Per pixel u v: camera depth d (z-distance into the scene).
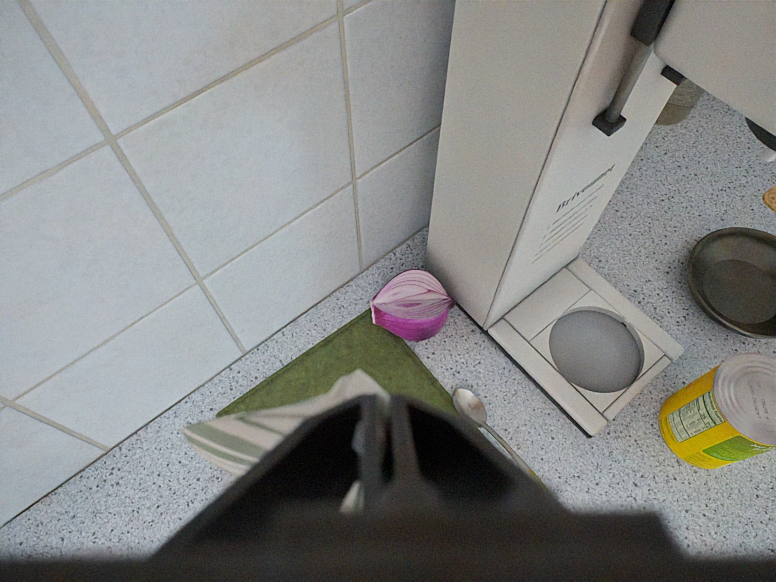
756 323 0.578
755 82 0.241
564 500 0.508
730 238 0.608
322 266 0.545
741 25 0.233
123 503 0.510
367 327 0.582
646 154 0.683
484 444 0.078
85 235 0.329
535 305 0.570
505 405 0.547
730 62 0.245
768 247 0.603
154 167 0.327
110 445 0.525
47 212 0.302
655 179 0.666
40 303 0.344
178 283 0.418
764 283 0.598
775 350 0.570
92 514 0.506
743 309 0.585
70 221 0.315
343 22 0.344
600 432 0.535
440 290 0.554
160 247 0.377
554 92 0.305
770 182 0.663
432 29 0.401
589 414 0.520
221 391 0.555
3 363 0.360
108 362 0.432
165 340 0.460
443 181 0.456
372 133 0.443
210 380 0.561
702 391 0.465
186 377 0.527
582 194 0.436
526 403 0.548
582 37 0.270
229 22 0.292
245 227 0.423
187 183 0.352
